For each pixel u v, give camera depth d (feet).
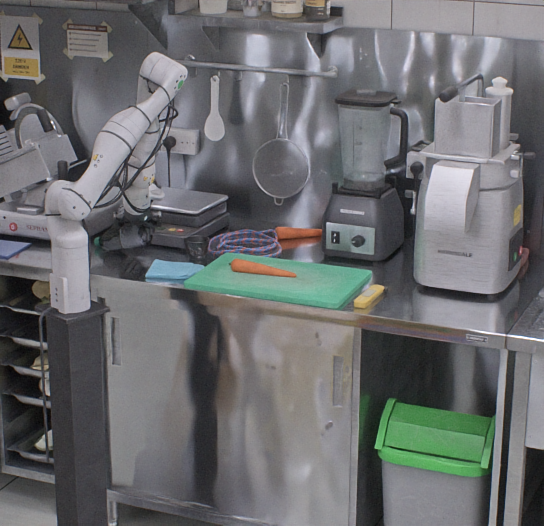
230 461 13.122
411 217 14.047
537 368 11.615
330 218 13.380
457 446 12.467
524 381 11.687
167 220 14.055
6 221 13.969
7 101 14.683
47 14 15.023
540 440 11.788
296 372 12.570
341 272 12.949
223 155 14.676
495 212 12.185
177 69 11.809
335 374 12.475
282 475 12.938
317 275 12.863
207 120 14.310
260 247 13.755
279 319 12.472
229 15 13.758
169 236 13.725
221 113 14.546
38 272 13.233
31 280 14.367
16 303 13.972
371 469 13.011
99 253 13.616
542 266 13.304
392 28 13.599
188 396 13.179
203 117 14.641
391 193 13.493
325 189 14.329
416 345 13.898
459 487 12.468
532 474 13.514
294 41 14.002
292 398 12.662
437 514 12.657
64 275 11.584
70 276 11.585
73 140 15.343
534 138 13.321
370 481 13.031
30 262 13.335
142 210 12.911
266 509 13.118
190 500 13.516
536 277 12.990
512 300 12.378
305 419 12.671
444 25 13.387
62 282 11.580
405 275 13.029
